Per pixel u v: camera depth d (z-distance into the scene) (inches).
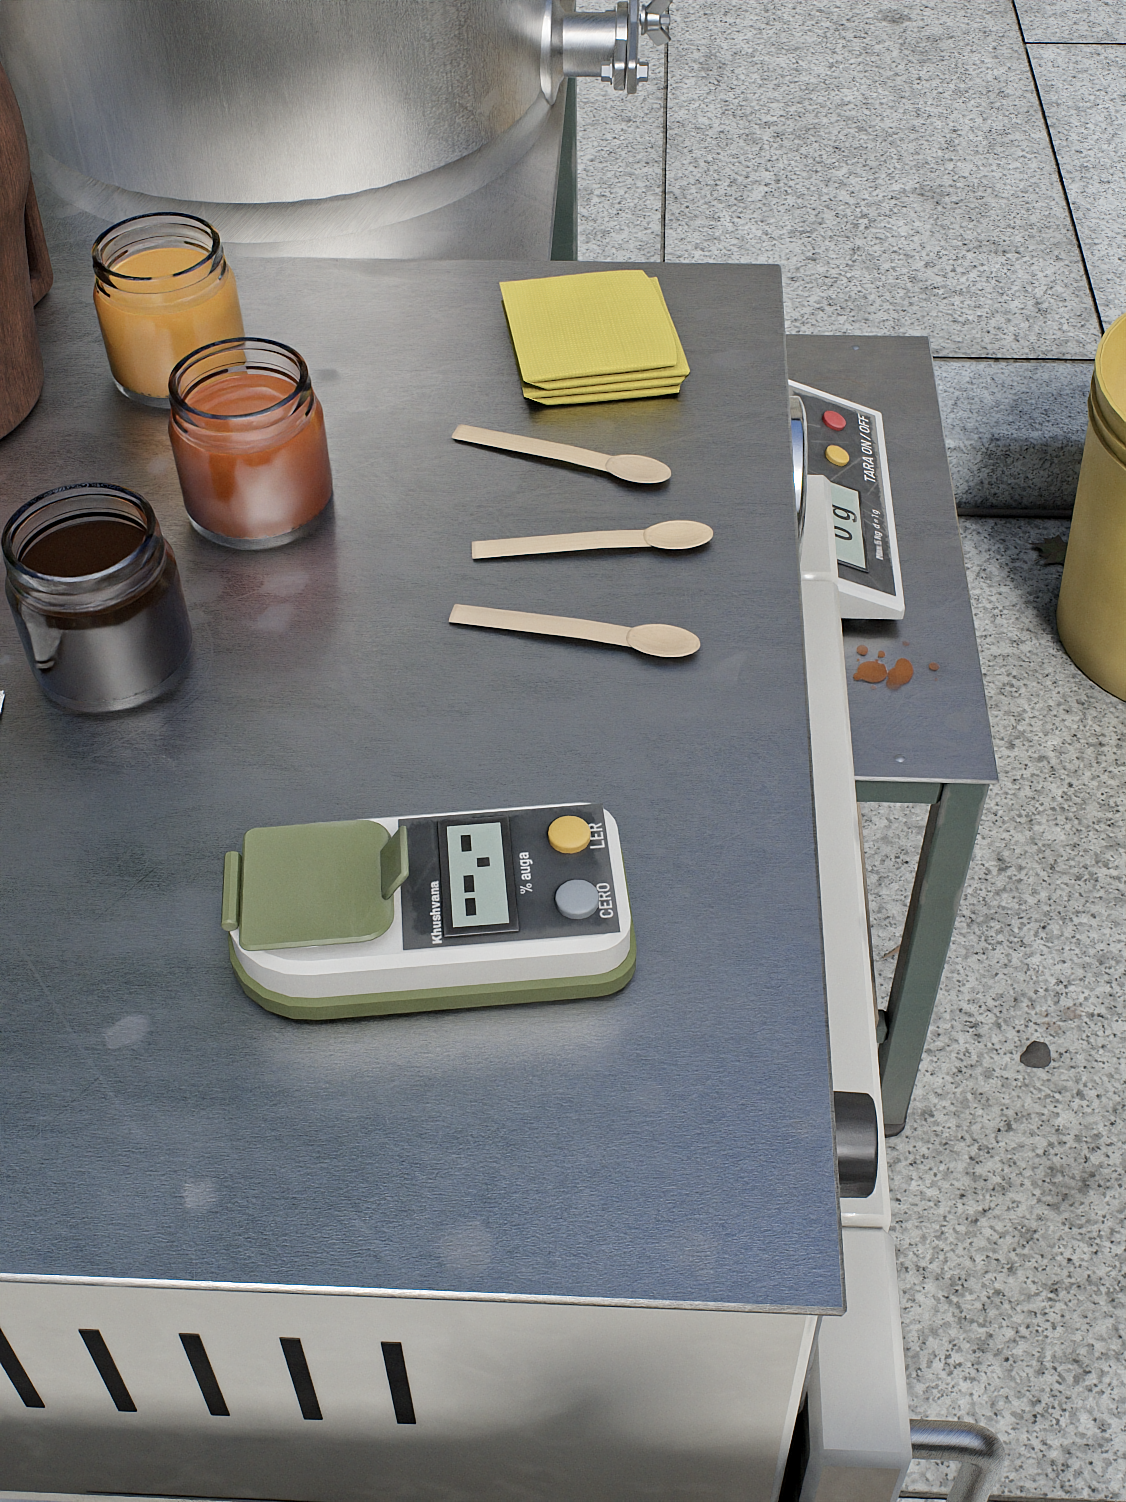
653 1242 19.54
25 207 31.02
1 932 22.55
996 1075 60.99
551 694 25.25
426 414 29.72
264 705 25.20
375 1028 21.49
